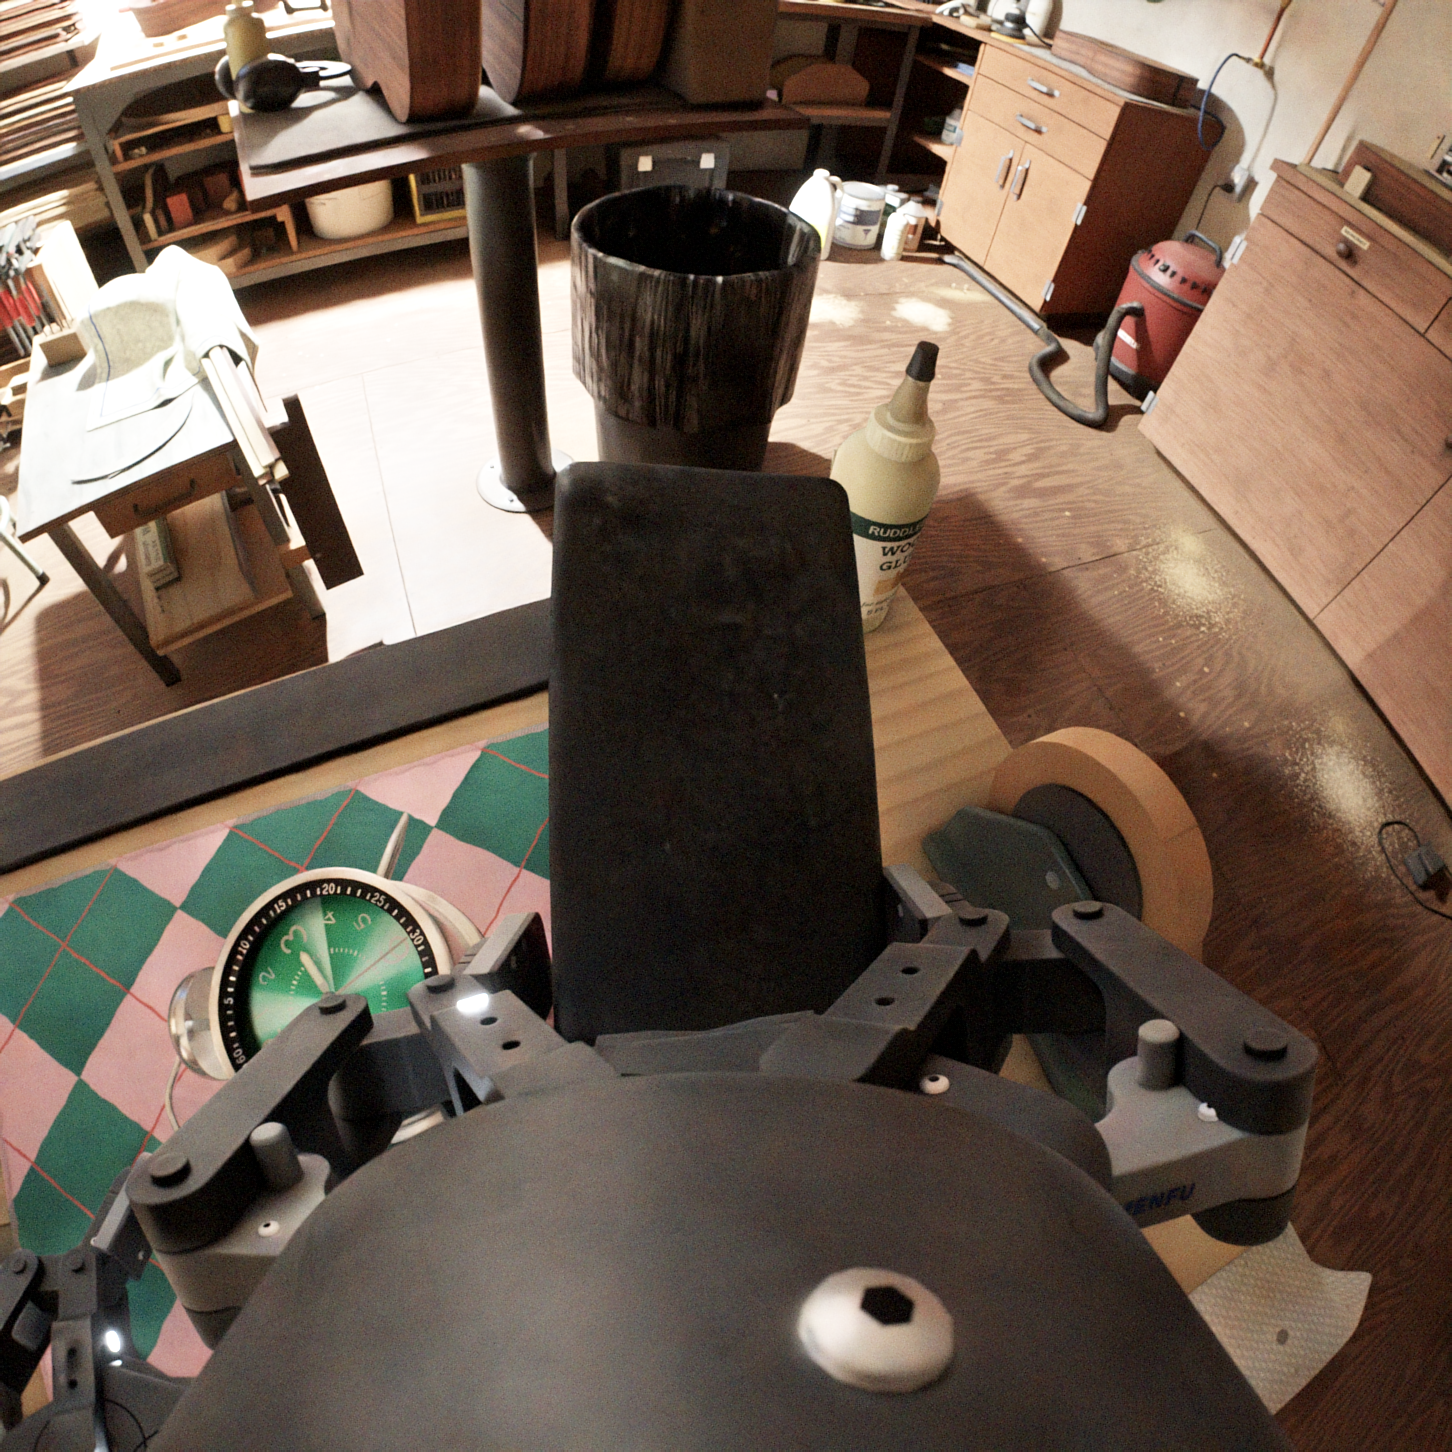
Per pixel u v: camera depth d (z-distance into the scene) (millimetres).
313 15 1373
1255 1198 66
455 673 389
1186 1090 77
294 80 821
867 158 2777
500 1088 75
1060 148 1806
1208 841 1307
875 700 414
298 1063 97
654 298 1124
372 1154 107
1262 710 1493
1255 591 1697
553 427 1712
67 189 1563
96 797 329
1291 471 1493
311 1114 93
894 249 2343
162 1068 275
